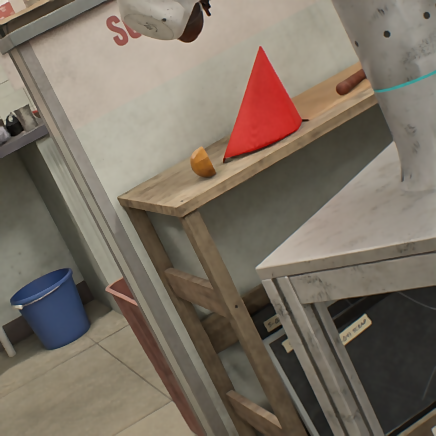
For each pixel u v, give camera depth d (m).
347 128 2.123
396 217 1.009
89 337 3.862
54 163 3.816
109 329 3.838
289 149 1.677
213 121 2.053
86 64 1.993
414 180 1.048
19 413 3.394
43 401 3.396
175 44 2.035
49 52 1.976
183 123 2.038
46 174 3.926
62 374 3.583
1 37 4.297
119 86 2.008
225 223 2.058
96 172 1.997
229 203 2.060
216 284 1.652
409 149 1.045
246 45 2.071
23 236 4.315
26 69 1.998
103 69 2.001
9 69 4.305
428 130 1.017
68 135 1.983
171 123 2.033
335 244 1.028
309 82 2.103
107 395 3.154
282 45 2.089
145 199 1.827
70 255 4.361
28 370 3.832
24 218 4.317
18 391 3.637
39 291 4.122
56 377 3.583
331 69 2.115
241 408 1.945
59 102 1.979
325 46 2.112
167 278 1.984
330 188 2.113
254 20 2.075
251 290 2.048
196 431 2.517
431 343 1.919
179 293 1.952
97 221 2.098
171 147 2.032
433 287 1.946
